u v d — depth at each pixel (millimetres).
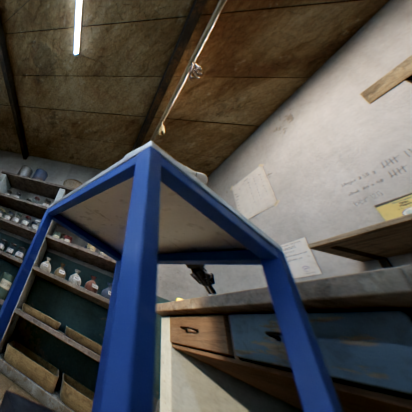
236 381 879
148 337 159
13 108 2348
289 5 1049
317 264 914
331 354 408
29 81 2092
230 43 1251
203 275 846
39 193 2514
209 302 739
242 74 1341
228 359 655
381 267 719
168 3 1228
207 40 1284
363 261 765
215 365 846
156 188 257
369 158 837
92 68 1720
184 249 491
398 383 321
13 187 2708
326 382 247
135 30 1398
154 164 281
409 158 726
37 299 1742
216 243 419
